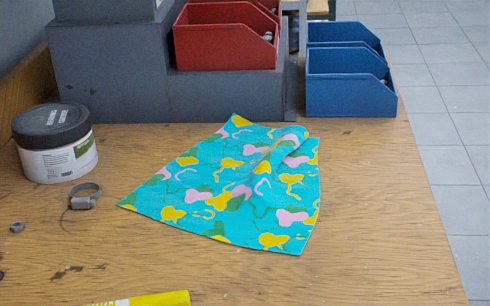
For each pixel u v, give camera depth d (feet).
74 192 2.228
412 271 1.759
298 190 2.152
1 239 2.020
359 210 2.036
